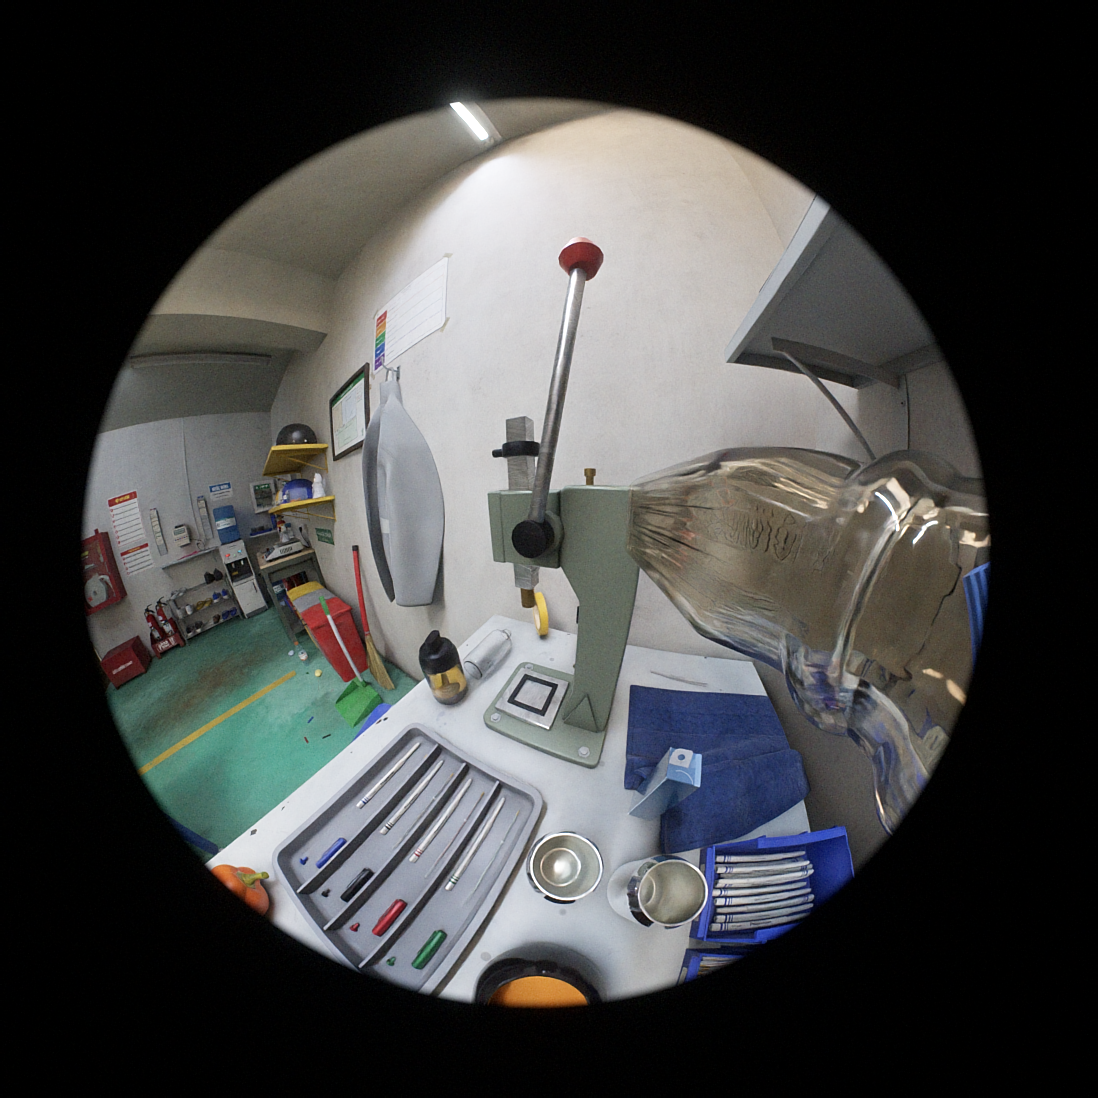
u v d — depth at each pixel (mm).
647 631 489
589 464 433
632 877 71
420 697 355
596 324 325
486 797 199
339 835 106
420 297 434
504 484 530
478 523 600
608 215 192
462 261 350
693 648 449
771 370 222
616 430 389
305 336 614
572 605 555
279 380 1183
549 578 559
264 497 1823
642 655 449
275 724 665
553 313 345
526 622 640
